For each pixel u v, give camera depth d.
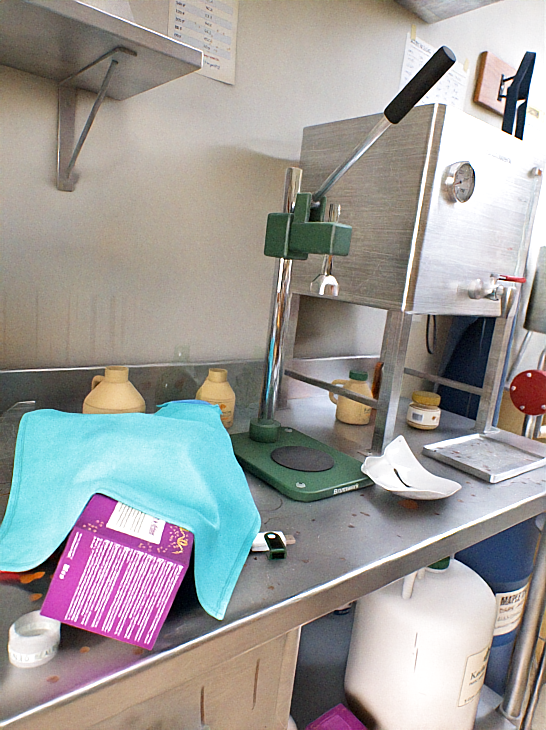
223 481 0.600
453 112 0.835
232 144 1.032
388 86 1.259
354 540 0.637
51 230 0.860
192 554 0.568
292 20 1.054
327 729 0.946
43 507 0.577
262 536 0.595
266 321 1.187
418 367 1.601
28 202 0.830
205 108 0.980
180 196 0.988
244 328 1.152
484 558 1.385
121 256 0.943
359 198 0.946
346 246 0.759
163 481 0.551
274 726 0.610
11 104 0.787
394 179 0.884
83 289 0.914
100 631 0.417
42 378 0.883
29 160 0.818
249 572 0.547
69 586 0.408
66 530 0.512
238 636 0.472
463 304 0.979
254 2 0.994
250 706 0.523
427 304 0.908
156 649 0.429
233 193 1.058
